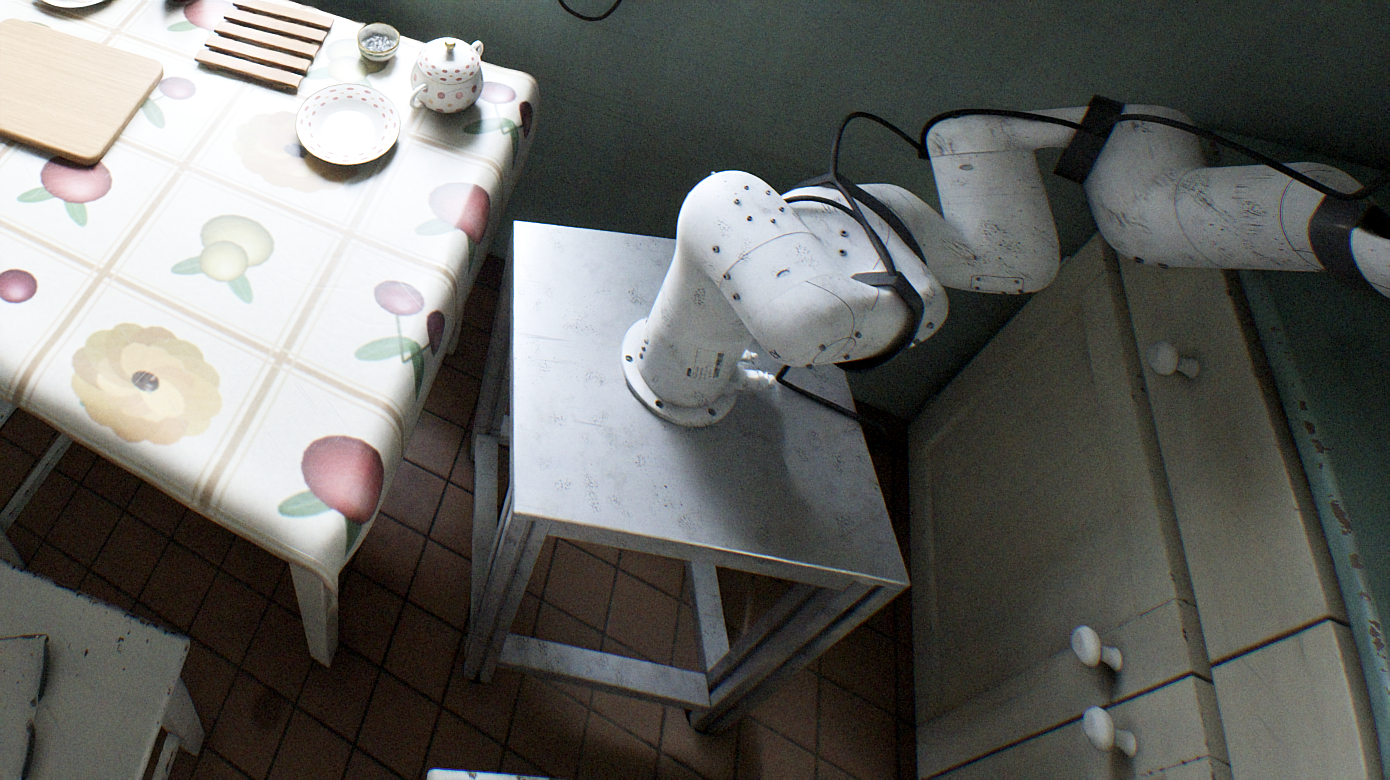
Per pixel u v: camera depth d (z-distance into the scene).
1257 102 0.987
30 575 1.096
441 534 1.500
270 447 0.898
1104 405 1.009
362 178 1.150
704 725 1.265
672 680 1.232
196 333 0.996
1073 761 0.907
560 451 0.929
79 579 1.474
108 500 1.564
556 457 0.925
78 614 1.063
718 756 1.278
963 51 1.101
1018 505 1.132
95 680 1.014
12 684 1.016
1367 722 0.635
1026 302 1.288
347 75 1.291
